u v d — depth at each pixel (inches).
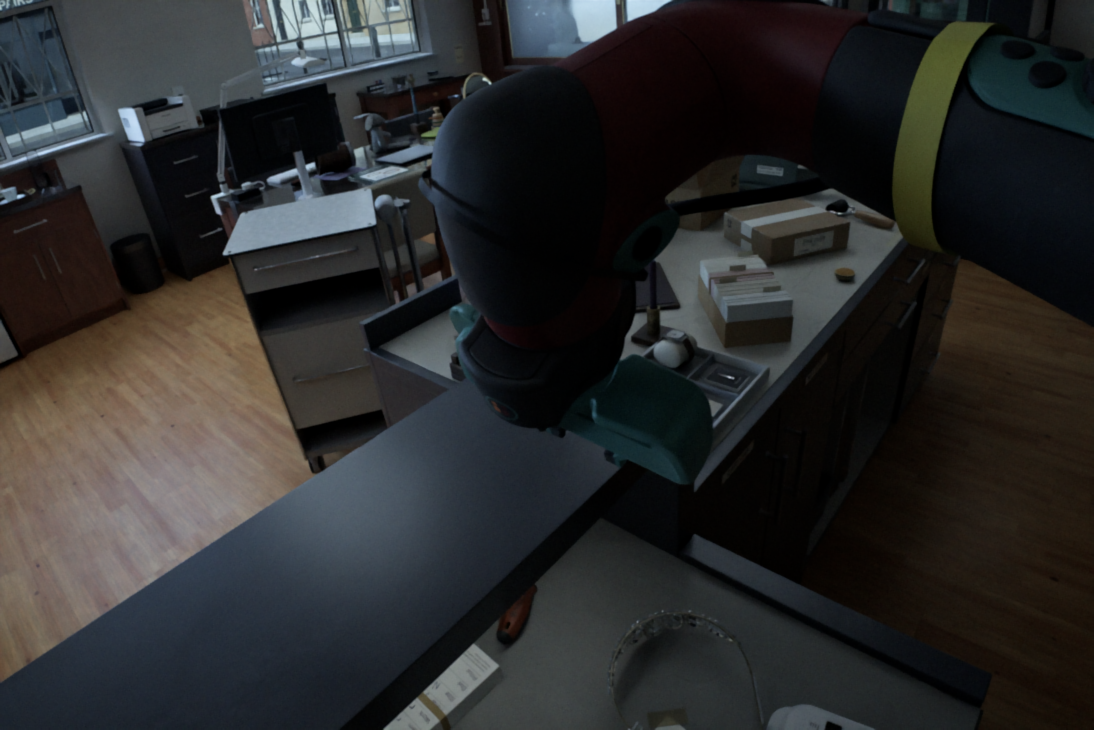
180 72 158.20
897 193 9.95
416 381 44.34
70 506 88.84
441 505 22.52
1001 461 79.73
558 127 10.42
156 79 154.26
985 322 108.78
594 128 10.64
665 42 11.58
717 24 11.67
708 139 12.23
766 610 27.44
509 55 225.34
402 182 98.93
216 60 164.21
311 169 120.38
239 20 165.37
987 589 64.00
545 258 10.97
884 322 58.50
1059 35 142.32
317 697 16.59
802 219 54.90
